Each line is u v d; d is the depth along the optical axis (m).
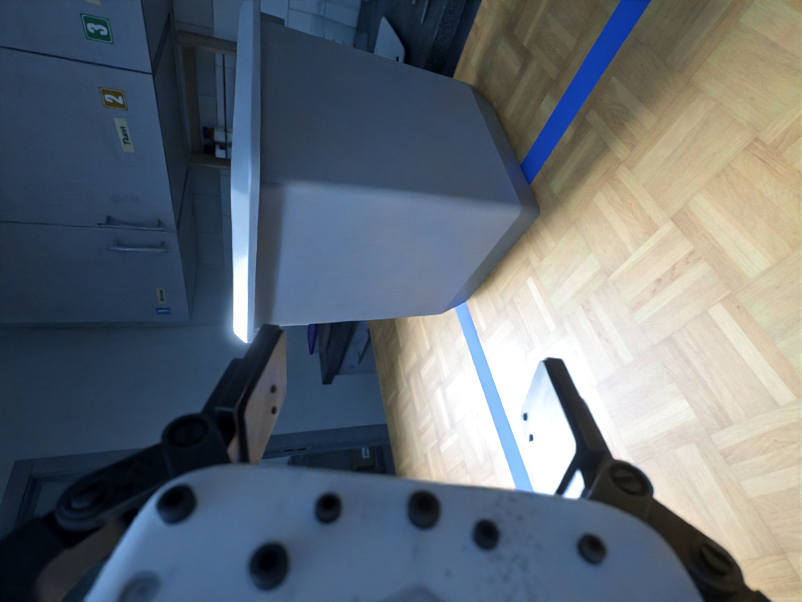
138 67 0.925
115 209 1.196
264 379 0.120
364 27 1.155
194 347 2.154
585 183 0.429
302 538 0.067
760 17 0.284
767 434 0.276
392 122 0.459
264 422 0.125
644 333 0.363
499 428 0.566
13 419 1.727
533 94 0.511
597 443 0.108
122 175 1.119
